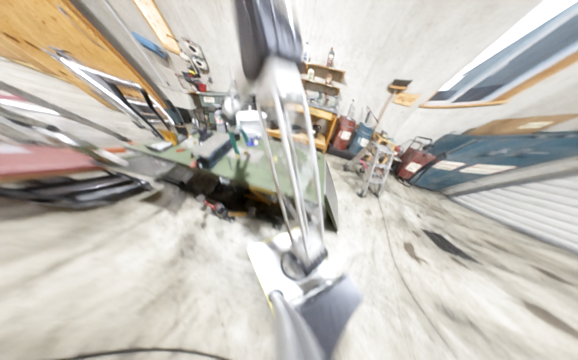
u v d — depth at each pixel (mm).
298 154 1280
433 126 1934
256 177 954
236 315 675
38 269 799
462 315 938
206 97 1989
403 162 2213
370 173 1574
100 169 965
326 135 2639
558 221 1760
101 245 861
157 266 785
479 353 841
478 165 1931
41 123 1680
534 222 1817
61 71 2298
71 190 1060
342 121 2097
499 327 963
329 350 303
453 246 1401
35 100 1476
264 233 1200
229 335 629
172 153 1003
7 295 747
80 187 1086
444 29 1419
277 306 219
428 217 1721
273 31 165
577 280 1418
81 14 2050
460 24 1410
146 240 885
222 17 1642
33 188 1043
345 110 2222
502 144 1726
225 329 638
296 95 243
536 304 1151
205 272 810
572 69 1619
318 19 1442
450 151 1862
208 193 1311
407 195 2096
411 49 1478
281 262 657
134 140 1902
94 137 1768
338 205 1607
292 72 217
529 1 1385
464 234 1582
